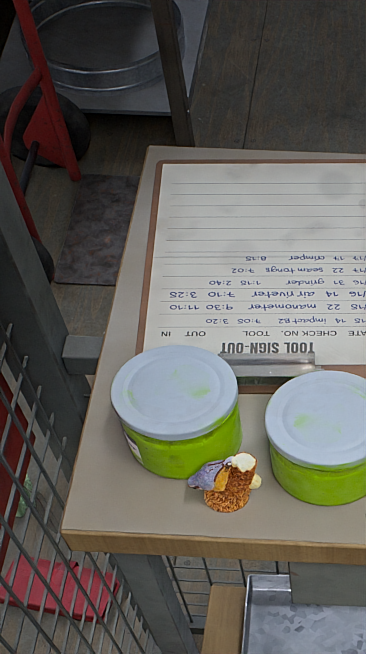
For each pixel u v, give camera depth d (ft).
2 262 2.692
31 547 6.028
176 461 2.643
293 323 2.993
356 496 2.682
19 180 7.512
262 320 2.998
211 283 3.067
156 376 2.599
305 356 2.901
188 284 3.065
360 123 7.822
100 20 7.803
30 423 3.164
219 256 3.120
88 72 7.193
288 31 8.357
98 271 7.056
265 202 3.232
